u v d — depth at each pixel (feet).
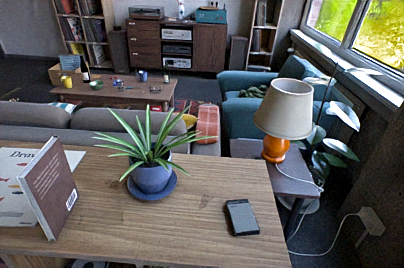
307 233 5.047
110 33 11.308
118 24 12.367
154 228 2.081
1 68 12.293
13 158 2.743
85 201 2.292
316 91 6.040
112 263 2.979
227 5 11.510
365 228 4.426
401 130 3.771
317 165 4.636
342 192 6.070
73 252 1.881
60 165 1.980
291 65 6.527
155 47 11.404
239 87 7.614
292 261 4.537
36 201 1.688
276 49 12.014
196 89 11.088
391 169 3.912
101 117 3.429
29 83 10.902
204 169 2.736
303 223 5.248
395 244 3.766
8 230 2.023
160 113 3.499
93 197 2.336
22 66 12.689
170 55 12.108
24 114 3.457
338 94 6.486
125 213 2.197
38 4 12.139
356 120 4.009
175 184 2.444
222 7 11.574
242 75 7.471
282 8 10.381
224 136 7.948
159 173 2.179
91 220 2.123
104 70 12.716
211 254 1.909
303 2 10.794
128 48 11.936
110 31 11.232
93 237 1.990
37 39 13.123
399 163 3.767
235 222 2.105
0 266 2.733
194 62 11.673
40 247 1.908
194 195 2.409
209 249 1.943
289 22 11.286
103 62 12.974
